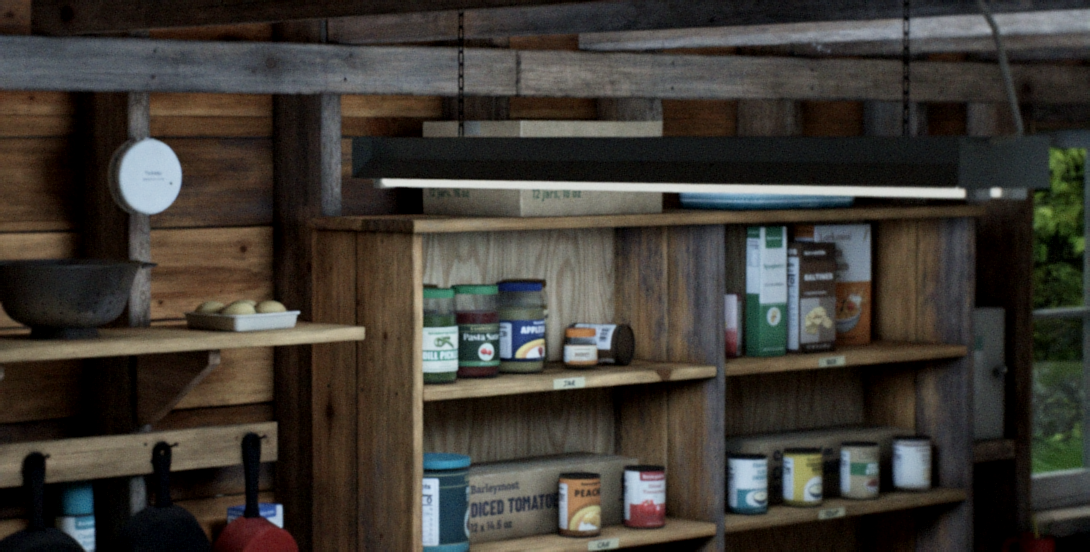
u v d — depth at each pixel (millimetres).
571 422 5066
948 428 5439
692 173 3654
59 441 4312
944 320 5440
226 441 4527
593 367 4886
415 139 4152
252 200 4759
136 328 4381
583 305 5077
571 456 4991
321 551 4657
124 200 4373
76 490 4409
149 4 4005
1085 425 6370
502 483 4735
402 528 4480
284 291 4768
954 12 3591
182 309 4669
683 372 4865
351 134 4901
